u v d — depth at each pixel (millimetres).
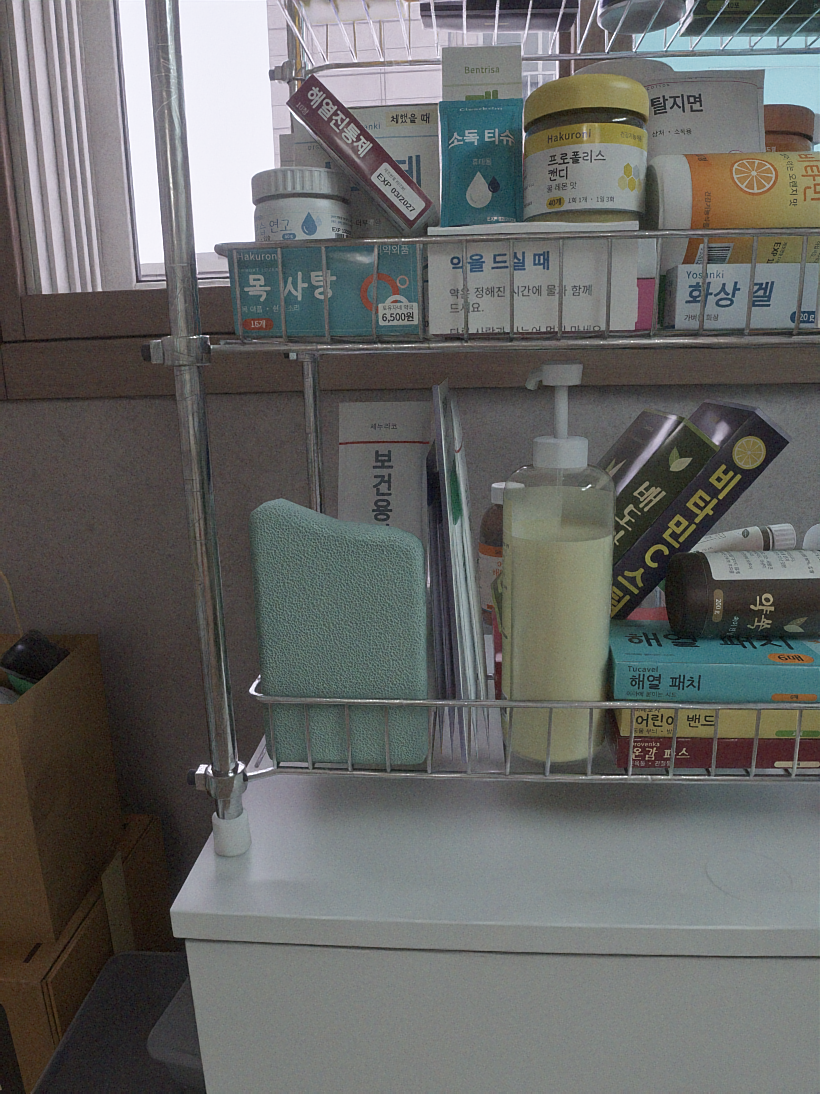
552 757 414
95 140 1006
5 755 716
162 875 999
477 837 437
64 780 804
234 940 384
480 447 898
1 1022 737
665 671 403
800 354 826
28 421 932
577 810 461
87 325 880
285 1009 397
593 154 342
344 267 358
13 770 720
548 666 402
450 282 354
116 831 929
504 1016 388
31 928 766
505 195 385
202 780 418
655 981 376
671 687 405
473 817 457
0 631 1006
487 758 524
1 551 977
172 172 339
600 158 343
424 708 413
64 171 936
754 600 413
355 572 392
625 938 366
